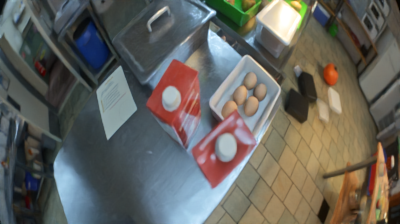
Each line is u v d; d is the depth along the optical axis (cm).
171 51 36.8
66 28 68.7
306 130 125.0
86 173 37.0
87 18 99.0
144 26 41.7
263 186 112.5
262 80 41.7
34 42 109.2
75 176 36.4
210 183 18.4
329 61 156.1
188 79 23.3
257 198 109.7
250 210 107.0
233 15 52.9
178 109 21.8
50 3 57.4
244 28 54.2
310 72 147.9
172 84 23.1
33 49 113.4
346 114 127.0
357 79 147.7
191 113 28.6
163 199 35.2
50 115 116.9
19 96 45.9
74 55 92.6
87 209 33.1
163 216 33.8
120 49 38.7
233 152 18.2
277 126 128.3
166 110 21.8
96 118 43.2
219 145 18.5
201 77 45.9
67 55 101.9
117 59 147.3
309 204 101.6
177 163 38.1
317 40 169.5
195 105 29.3
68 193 34.0
